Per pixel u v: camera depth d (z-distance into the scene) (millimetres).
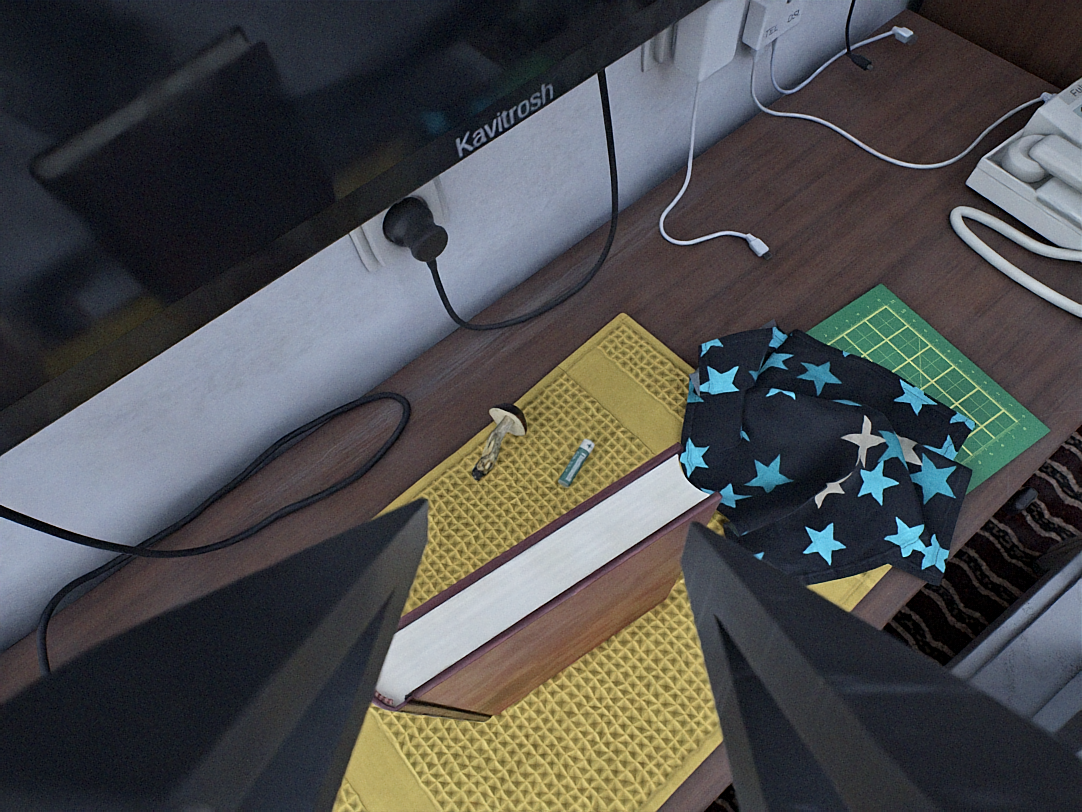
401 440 576
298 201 311
